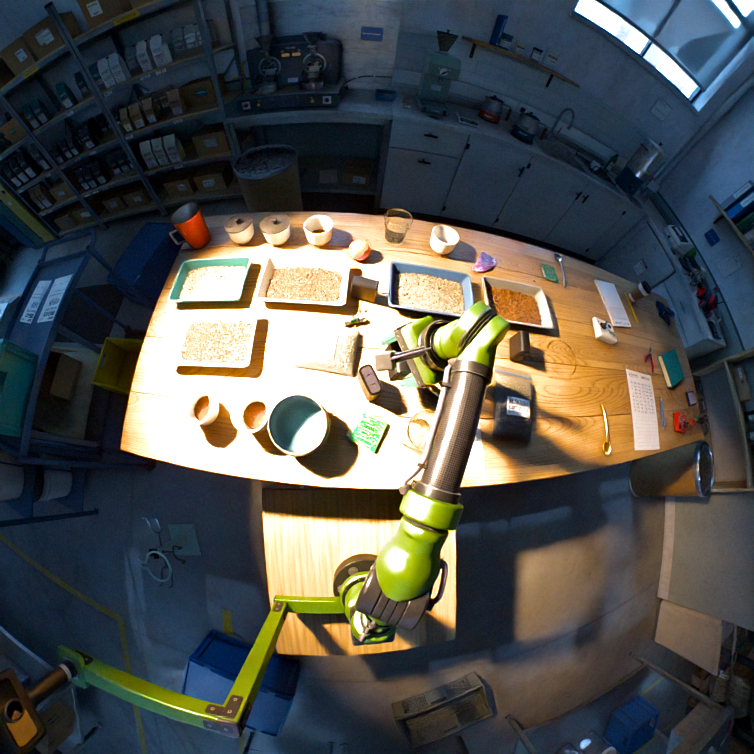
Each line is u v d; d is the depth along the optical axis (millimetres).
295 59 950
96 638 720
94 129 1047
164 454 501
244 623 1010
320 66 1007
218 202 2021
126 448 492
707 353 1095
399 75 1195
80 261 650
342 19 821
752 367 670
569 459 557
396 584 197
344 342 592
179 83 1066
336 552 604
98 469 1200
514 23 673
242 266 671
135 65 719
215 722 118
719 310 947
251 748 579
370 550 612
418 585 193
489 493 1368
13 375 399
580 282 774
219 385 567
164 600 980
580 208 1530
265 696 633
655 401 638
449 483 219
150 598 964
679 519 1101
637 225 1423
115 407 1228
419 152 1415
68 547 943
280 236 662
